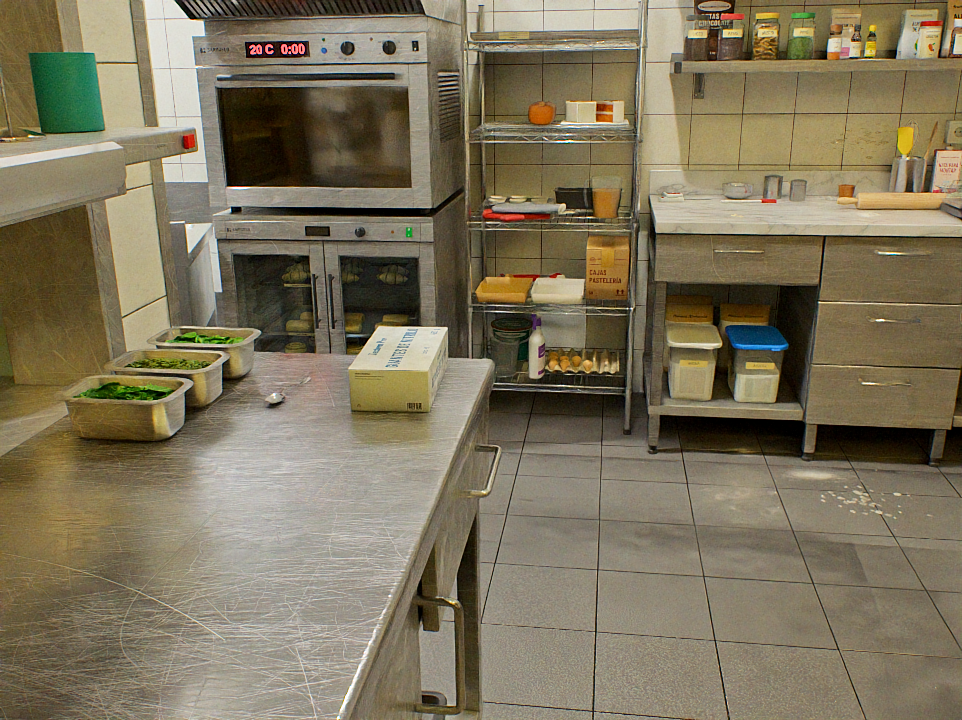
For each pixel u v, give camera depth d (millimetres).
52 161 899
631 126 3580
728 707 2011
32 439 1228
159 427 1202
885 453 3312
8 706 710
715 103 3543
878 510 2892
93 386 1275
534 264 3847
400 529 976
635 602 2410
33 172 870
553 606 2397
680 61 3237
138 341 1517
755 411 3218
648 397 3338
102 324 1391
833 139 3523
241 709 703
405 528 978
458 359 1545
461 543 1306
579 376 3976
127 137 1093
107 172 998
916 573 2533
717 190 3628
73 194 945
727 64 3215
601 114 3342
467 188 3295
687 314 3533
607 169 3680
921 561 2591
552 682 2100
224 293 3251
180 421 1243
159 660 763
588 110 3268
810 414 3175
